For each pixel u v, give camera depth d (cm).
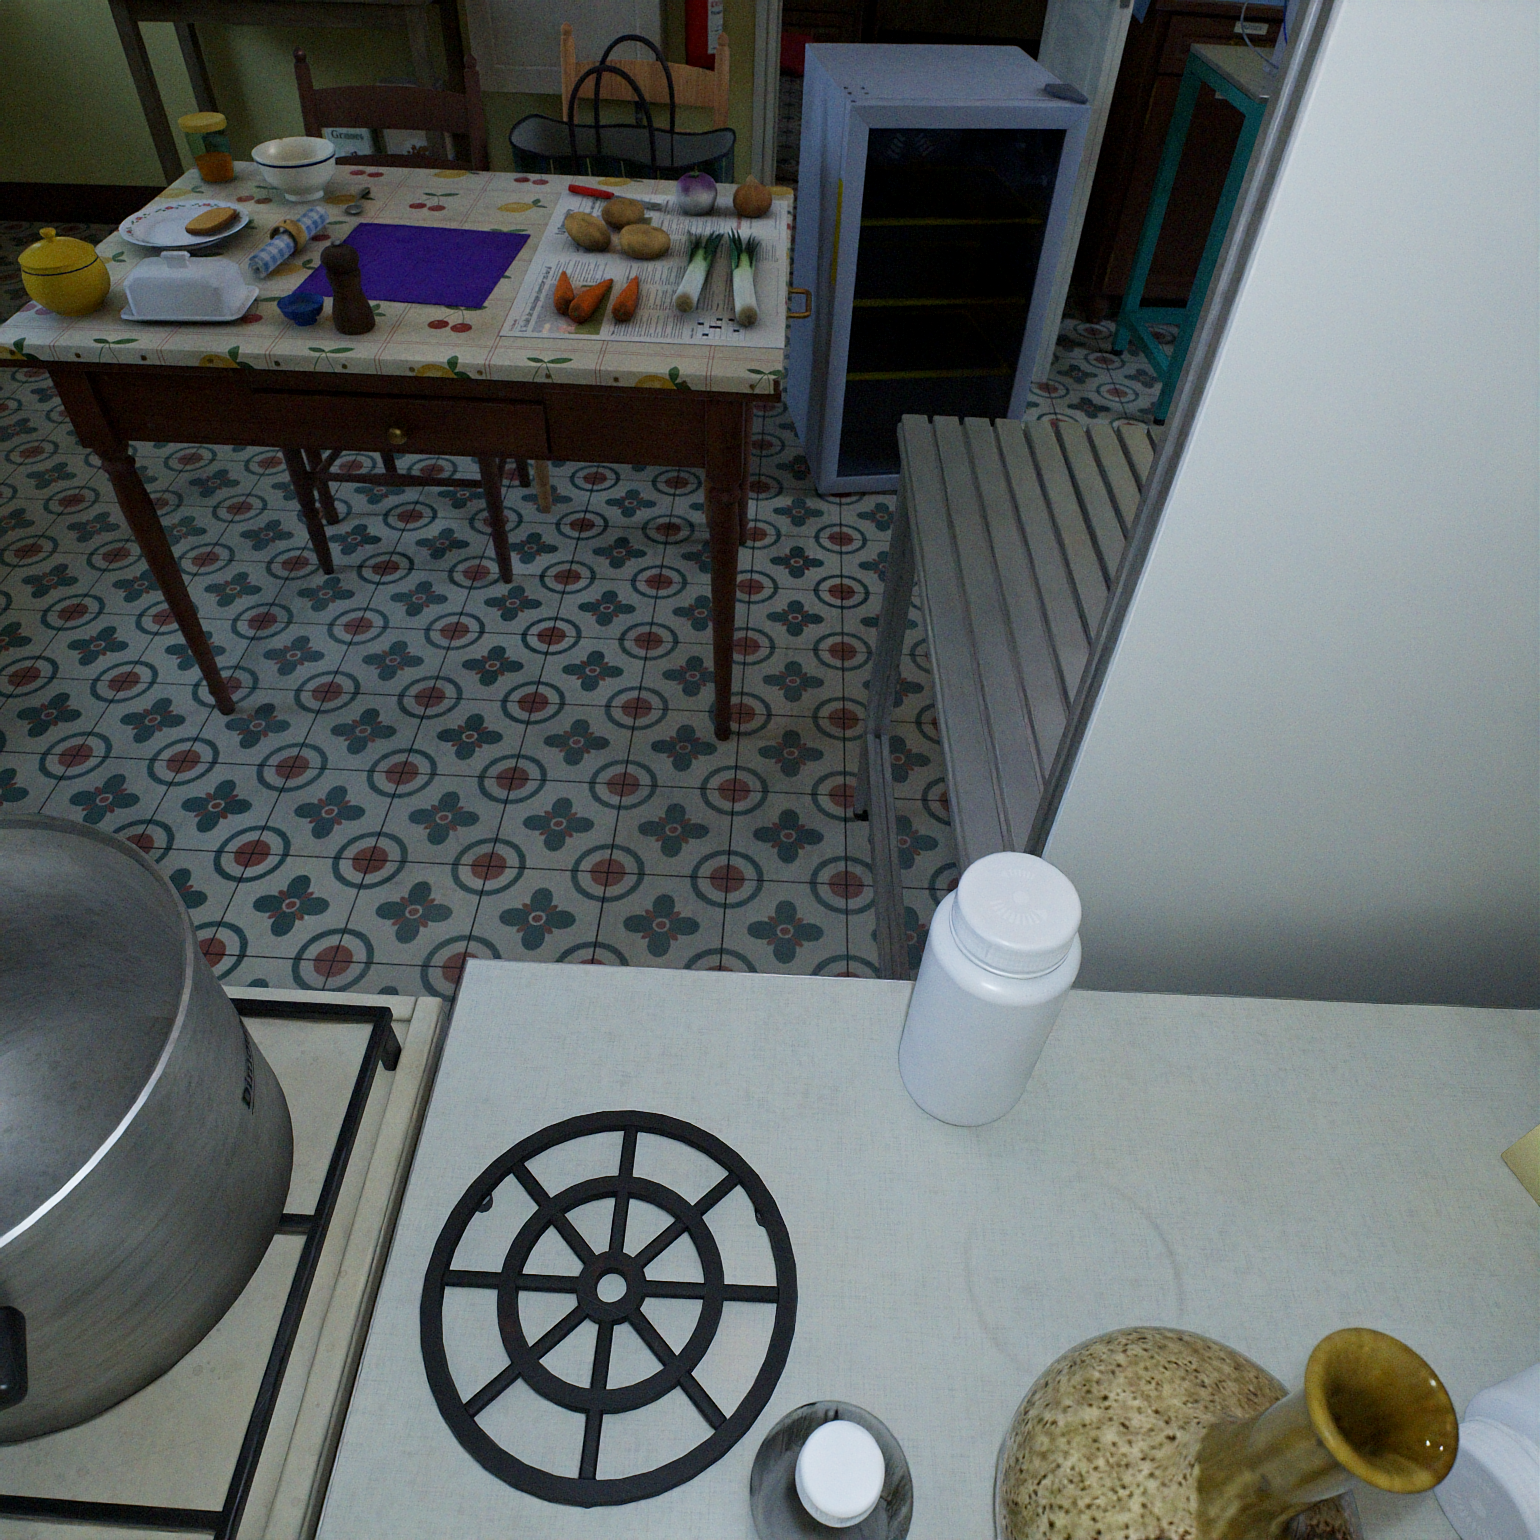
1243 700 54.6
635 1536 45.5
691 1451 46.3
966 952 49.1
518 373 144.9
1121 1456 38.9
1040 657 106.0
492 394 152.5
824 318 234.9
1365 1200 57.0
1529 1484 42.5
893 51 225.9
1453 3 32.7
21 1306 38.4
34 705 200.7
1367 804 60.4
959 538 119.4
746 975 65.1
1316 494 45.8
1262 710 55.1
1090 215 329.7
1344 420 43.2
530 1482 45.2
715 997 64.0
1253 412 43.0
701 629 224.2
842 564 242.0
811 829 188.2
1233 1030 63.9
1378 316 40.1
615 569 237.1
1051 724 99.5
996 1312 52.5
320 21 284.0
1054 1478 39.8
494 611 225.4
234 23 284.6
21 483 251.0
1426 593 49.5
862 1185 56.6
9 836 48.6
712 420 152.8
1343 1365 30.0
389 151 328.8
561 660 215.7
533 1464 47.2
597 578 234.6
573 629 222.5
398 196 184.8
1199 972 73.1
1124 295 310.5
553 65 307.3
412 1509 45.8
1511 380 41.8
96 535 238.0
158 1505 47.7
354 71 324.6
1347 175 36.5
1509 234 37.8
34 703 201.1
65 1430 49.5
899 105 198.8
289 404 153.0
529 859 181.0
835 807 192.0
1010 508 124.0
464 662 214.1
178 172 312.3
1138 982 74.0
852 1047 62.1
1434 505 46.1
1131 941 70.4
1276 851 63.5
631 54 304.7
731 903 176.6
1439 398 42.5
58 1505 44.3
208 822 183.3
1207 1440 36.7
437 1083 59.4
